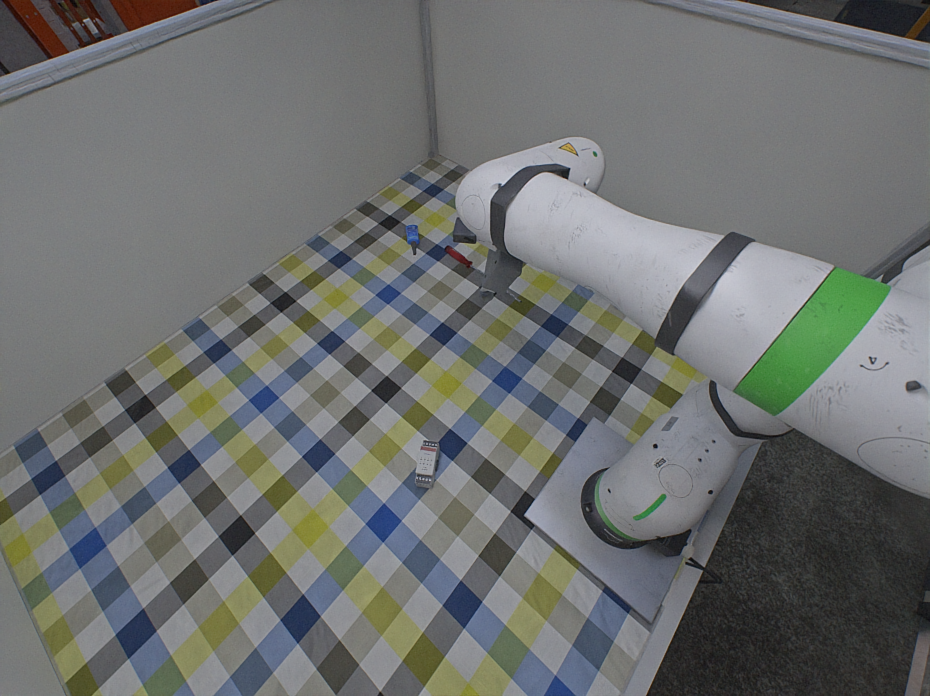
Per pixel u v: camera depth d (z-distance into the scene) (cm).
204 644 69.9
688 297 30.9
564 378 96.1
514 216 43.0
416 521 79.8
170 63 74.8
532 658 67.7
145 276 92.8
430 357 100.2
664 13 76.4
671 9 75.3
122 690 66.9
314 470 85.8
